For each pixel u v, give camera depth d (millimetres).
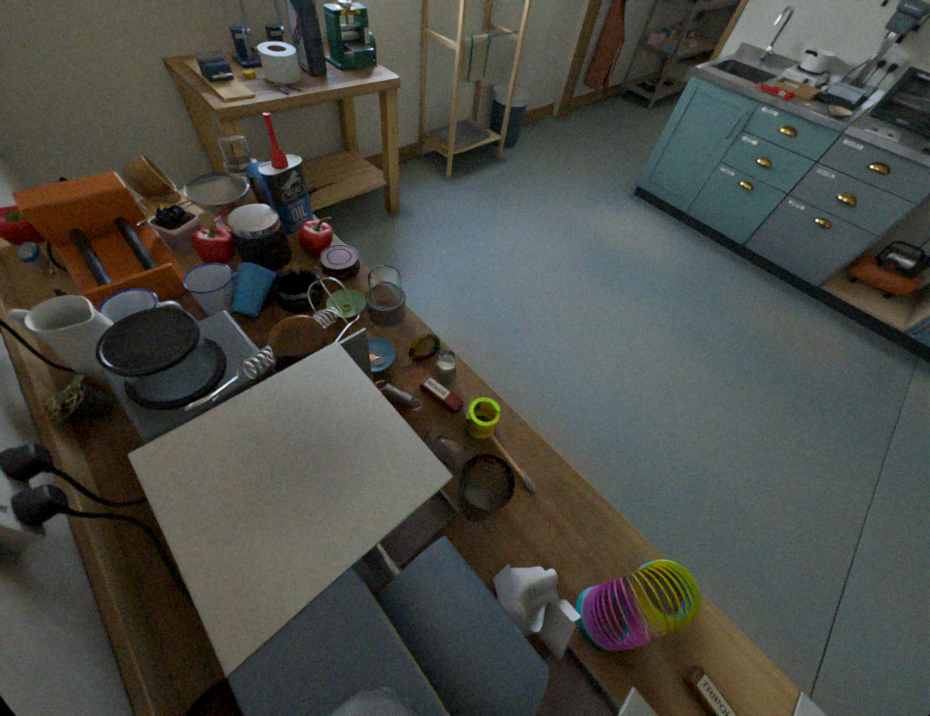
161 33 1669
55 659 364
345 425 410
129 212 842
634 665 536
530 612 553
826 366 2210
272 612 308
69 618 411
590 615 527
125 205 830
